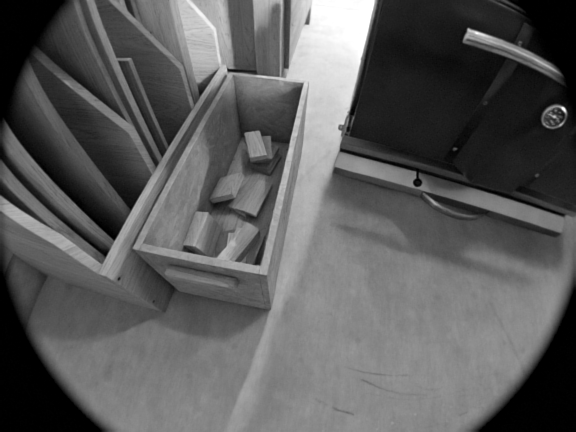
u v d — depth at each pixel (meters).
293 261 0.774
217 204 0.837
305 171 0.981
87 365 0.578
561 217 0.801
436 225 0.863
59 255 0.386
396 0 0.478
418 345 0.647
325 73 1.395
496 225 0.869
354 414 0.556
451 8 0.453
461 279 0.753
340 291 0.728
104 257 0.530
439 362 0.621
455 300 0.716
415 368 0.614
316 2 2.105
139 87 0.526
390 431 0.532
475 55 0.502
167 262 0.487
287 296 0.715
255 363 0.616
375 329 0.670
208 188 0.759
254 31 0.825
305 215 0.869
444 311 0.698
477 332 0.662
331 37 1.677
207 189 0.753
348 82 1.350
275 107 0.885
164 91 0.662
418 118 0.668
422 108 0.642
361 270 0.765
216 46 0.778
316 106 1.218
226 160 0.880
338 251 0.798
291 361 0.622
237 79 0.821
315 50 1.552
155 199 0.563
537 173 0.651
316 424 0.543
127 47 0.568
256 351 0.632
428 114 0.649
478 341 0.648
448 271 0.768
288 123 0.931
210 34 0.747
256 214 0.773
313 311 0.694
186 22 0.725
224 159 0.859
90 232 0.466
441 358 0.626
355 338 0.657
